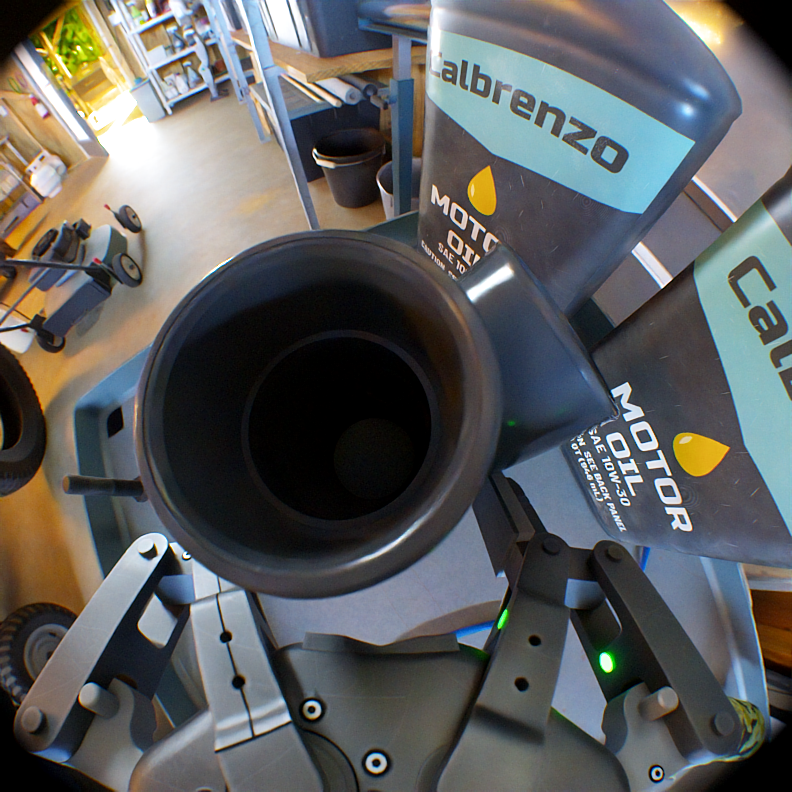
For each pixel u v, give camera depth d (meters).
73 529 0.709
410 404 0.137
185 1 0.860
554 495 0.163
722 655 0.108
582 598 0.061
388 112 1.173
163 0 0.890
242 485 0.057
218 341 0.053
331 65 0.344
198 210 1.171
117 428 0.183
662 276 0.276
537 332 0.052
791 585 0.182
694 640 0.119
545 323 0.051
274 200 1.145
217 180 1.252
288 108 0.824
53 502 0.736
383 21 0.263
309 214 0.924
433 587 0.150
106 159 1.695
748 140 0.200
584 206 0.073
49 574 0.640
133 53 1.234
